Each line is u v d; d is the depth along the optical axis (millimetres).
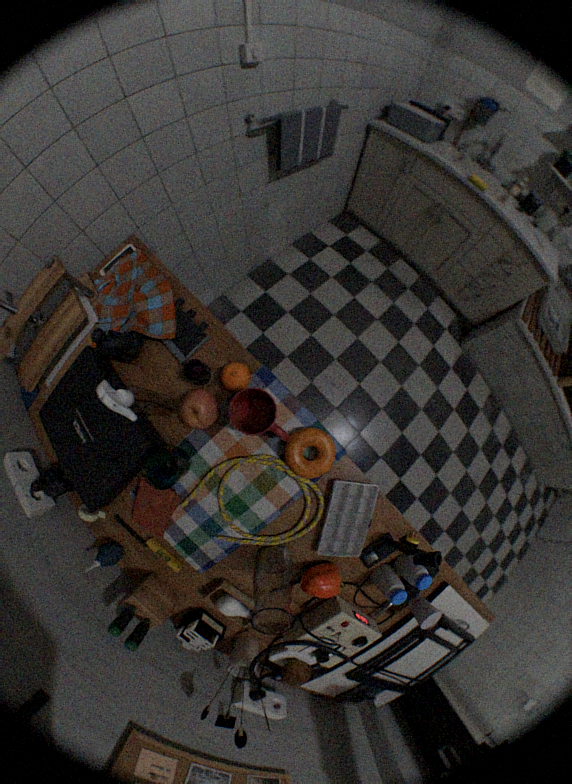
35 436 469
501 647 523
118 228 561
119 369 500
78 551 359
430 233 1075
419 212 1021
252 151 625
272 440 480
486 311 1119
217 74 244
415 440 1286
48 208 308
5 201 177
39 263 407
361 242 1476
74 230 434
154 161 439
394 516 457
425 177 787
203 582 431
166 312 508
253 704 231
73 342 479
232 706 217
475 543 1169
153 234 696
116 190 438
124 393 317
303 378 1333
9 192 169
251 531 452
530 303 794
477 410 1311
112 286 500
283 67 281
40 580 209
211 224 864
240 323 1376
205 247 965
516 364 997
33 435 462
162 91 227
